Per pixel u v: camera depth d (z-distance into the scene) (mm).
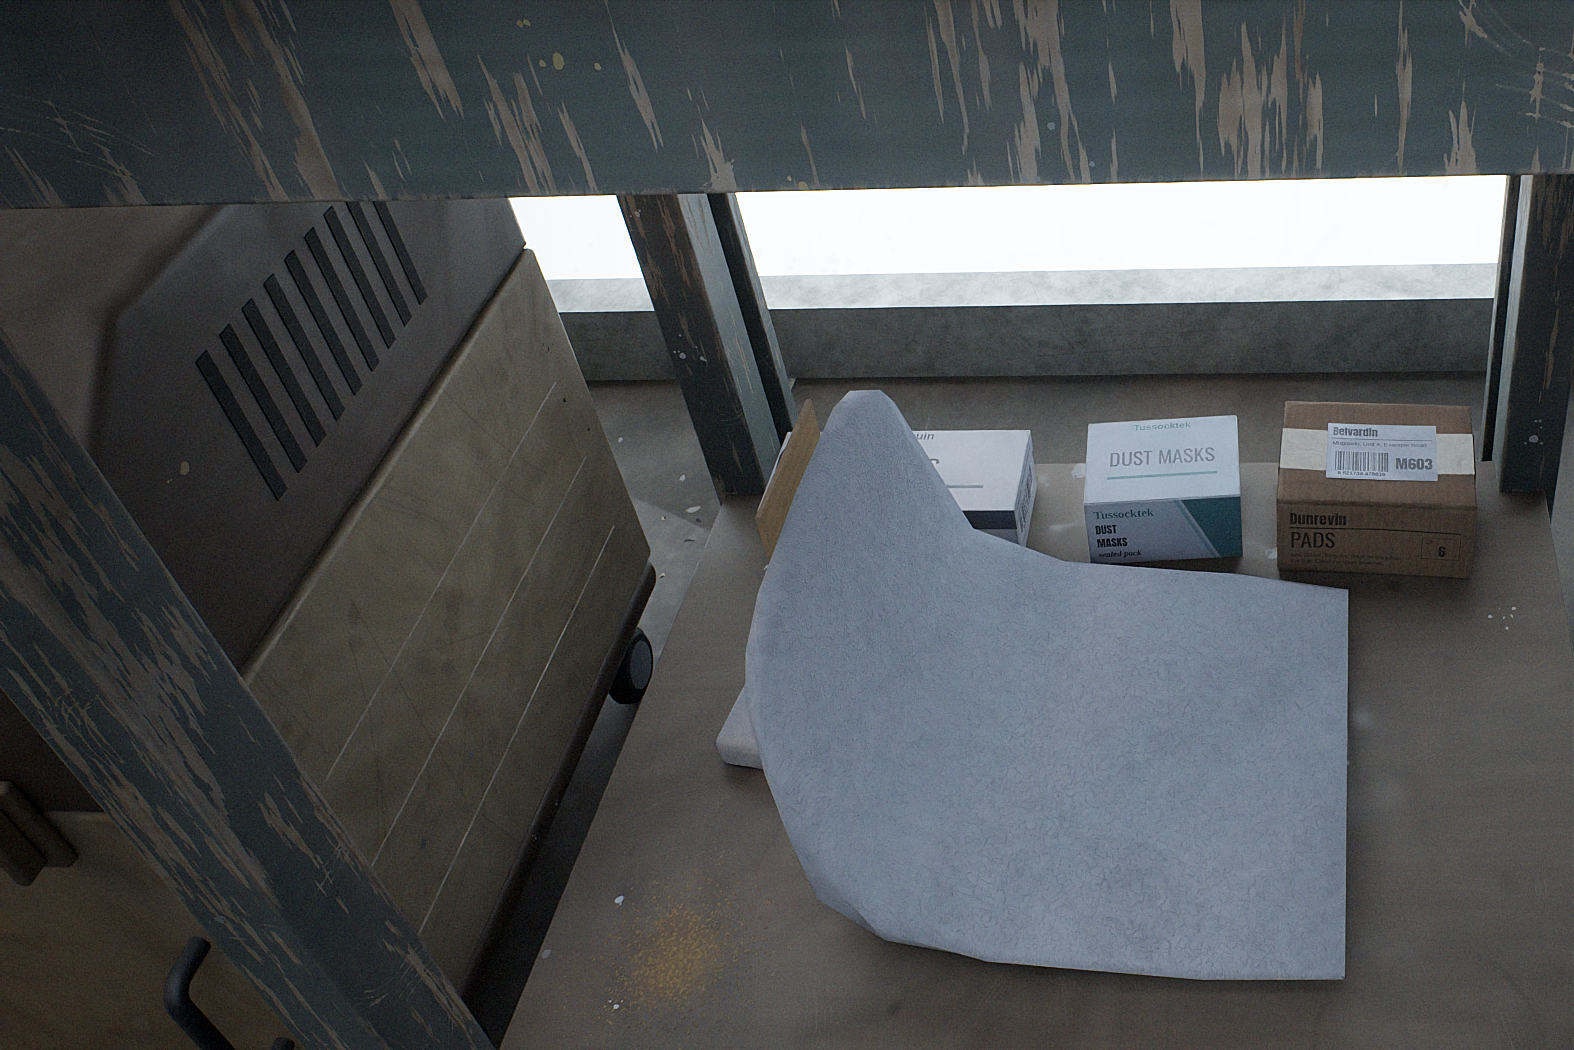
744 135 392
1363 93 373
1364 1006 861
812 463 873
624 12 372
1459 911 901
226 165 409
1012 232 1554
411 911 926
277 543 806
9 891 776
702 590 1144
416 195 411
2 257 733
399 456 915
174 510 732
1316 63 369
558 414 1110
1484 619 1071
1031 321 1542
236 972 815
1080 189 1515
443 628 961
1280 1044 847
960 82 378
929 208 1542
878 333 1565
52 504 522
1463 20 359
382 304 898
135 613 559
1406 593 1094
